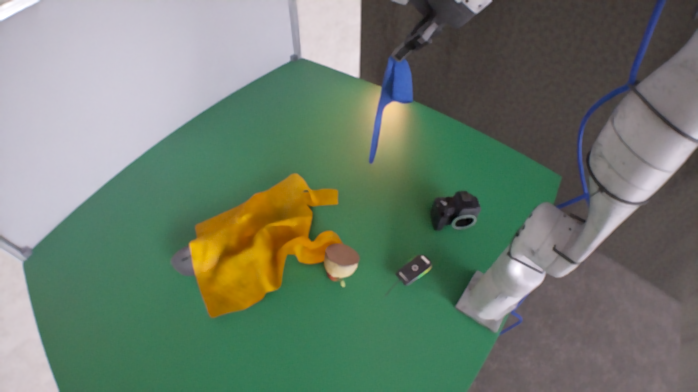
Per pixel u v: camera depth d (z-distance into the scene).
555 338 1.397
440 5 0.409
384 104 0.638
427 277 0.690
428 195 0.841
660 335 1.313
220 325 0.602
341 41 1.762
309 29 1.489
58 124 0.627
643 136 0.198
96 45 0.621
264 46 1.170
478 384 1.280
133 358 0.526
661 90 0.181
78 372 0.478
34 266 0.633
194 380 0.518
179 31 0.829
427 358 0.573
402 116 1.062
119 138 0.838
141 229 0.747
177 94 0.958
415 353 0.580
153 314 0.600
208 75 1.028
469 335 0.601
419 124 1.036
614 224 0.277
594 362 1.281
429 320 0.625
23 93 0.499
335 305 0.646
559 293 1.565
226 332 0.593
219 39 0.978
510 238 0.755
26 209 0.621
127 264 0.675
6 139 0.502
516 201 0.832
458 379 0.542
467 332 0.605
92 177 0.804
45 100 0.563
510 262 0.444
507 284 0.480
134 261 0.683
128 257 0.689
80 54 0.593
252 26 1.062
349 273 0.652
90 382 0.470
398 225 0.779
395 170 0.897
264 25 1.105
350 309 0.641
